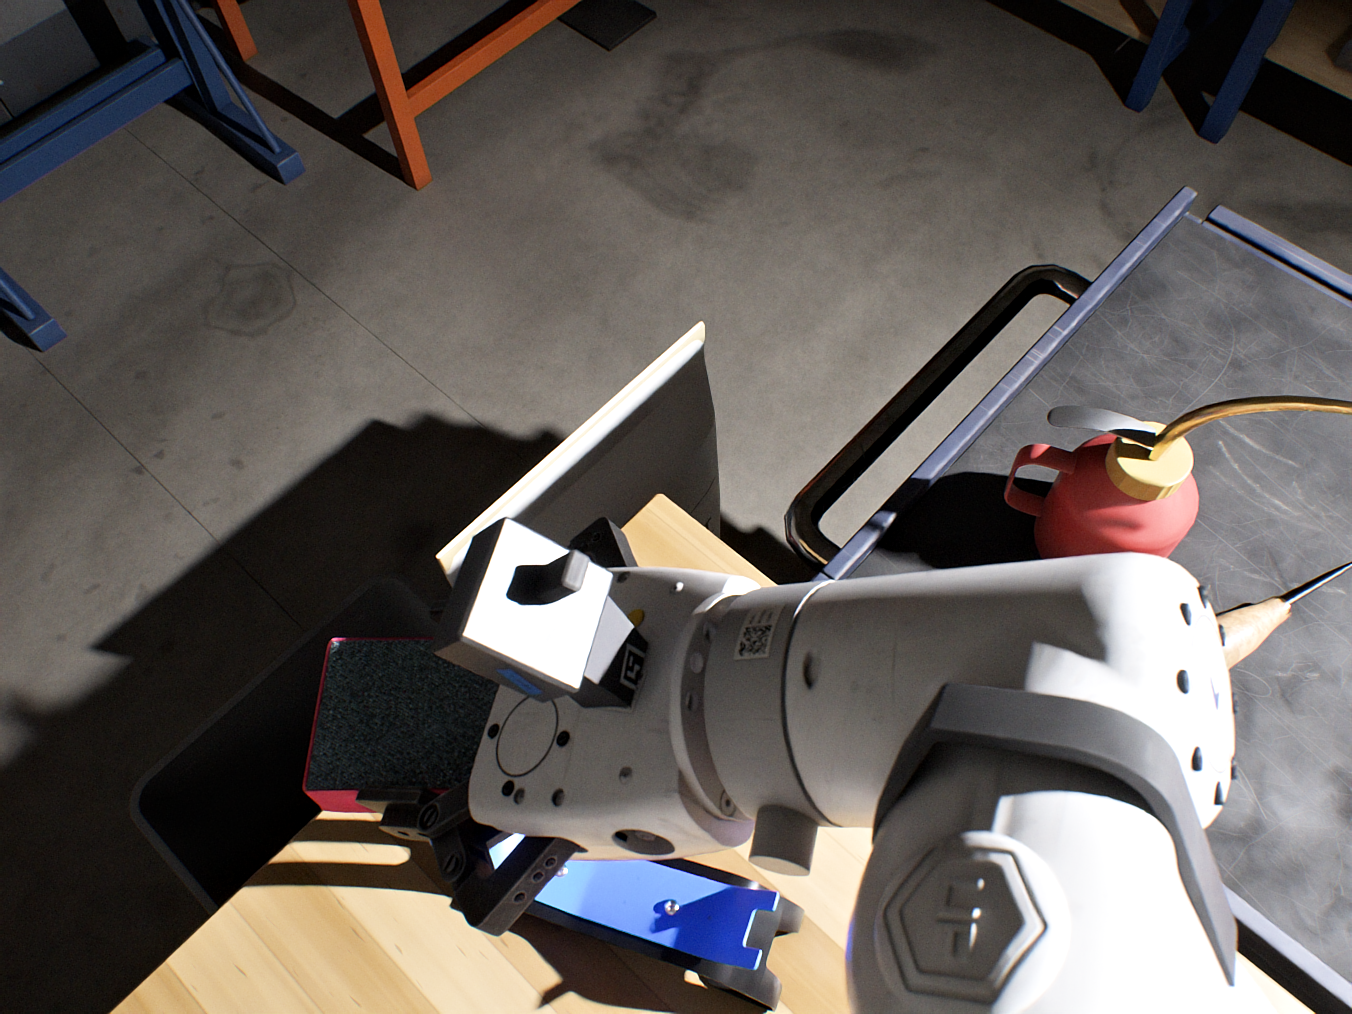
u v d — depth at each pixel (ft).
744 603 1.128
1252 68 6.284
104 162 6.942
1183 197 2.672
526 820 1.209
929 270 6.352
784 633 1.055
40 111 7.182
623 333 6.187
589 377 6.047
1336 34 6.229
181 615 5.417
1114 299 2.593
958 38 7.301
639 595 1.275
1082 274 6.310
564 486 3.776
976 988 0.712
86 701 5.214
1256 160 6.704
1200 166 6.691
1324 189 6.576
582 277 6.391
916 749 0.843
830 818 1.055
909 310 6.215
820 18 7.431
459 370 6.092
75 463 5.860
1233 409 1.802
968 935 0.733
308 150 6.948
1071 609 0.895
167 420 5.979
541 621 1.084
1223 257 2.646
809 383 5.991
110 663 5.304
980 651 0.919
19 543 5.634
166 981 1.853
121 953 4.666
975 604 0.954
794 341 6.131
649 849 1.205
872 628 0.999
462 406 5.975
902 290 6.286
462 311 6.292
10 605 5.466
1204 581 2.239
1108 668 0.854
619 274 6.395
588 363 6.093
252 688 3.906
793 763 1.030
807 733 1.008
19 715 5.188
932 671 0.941
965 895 0.754
